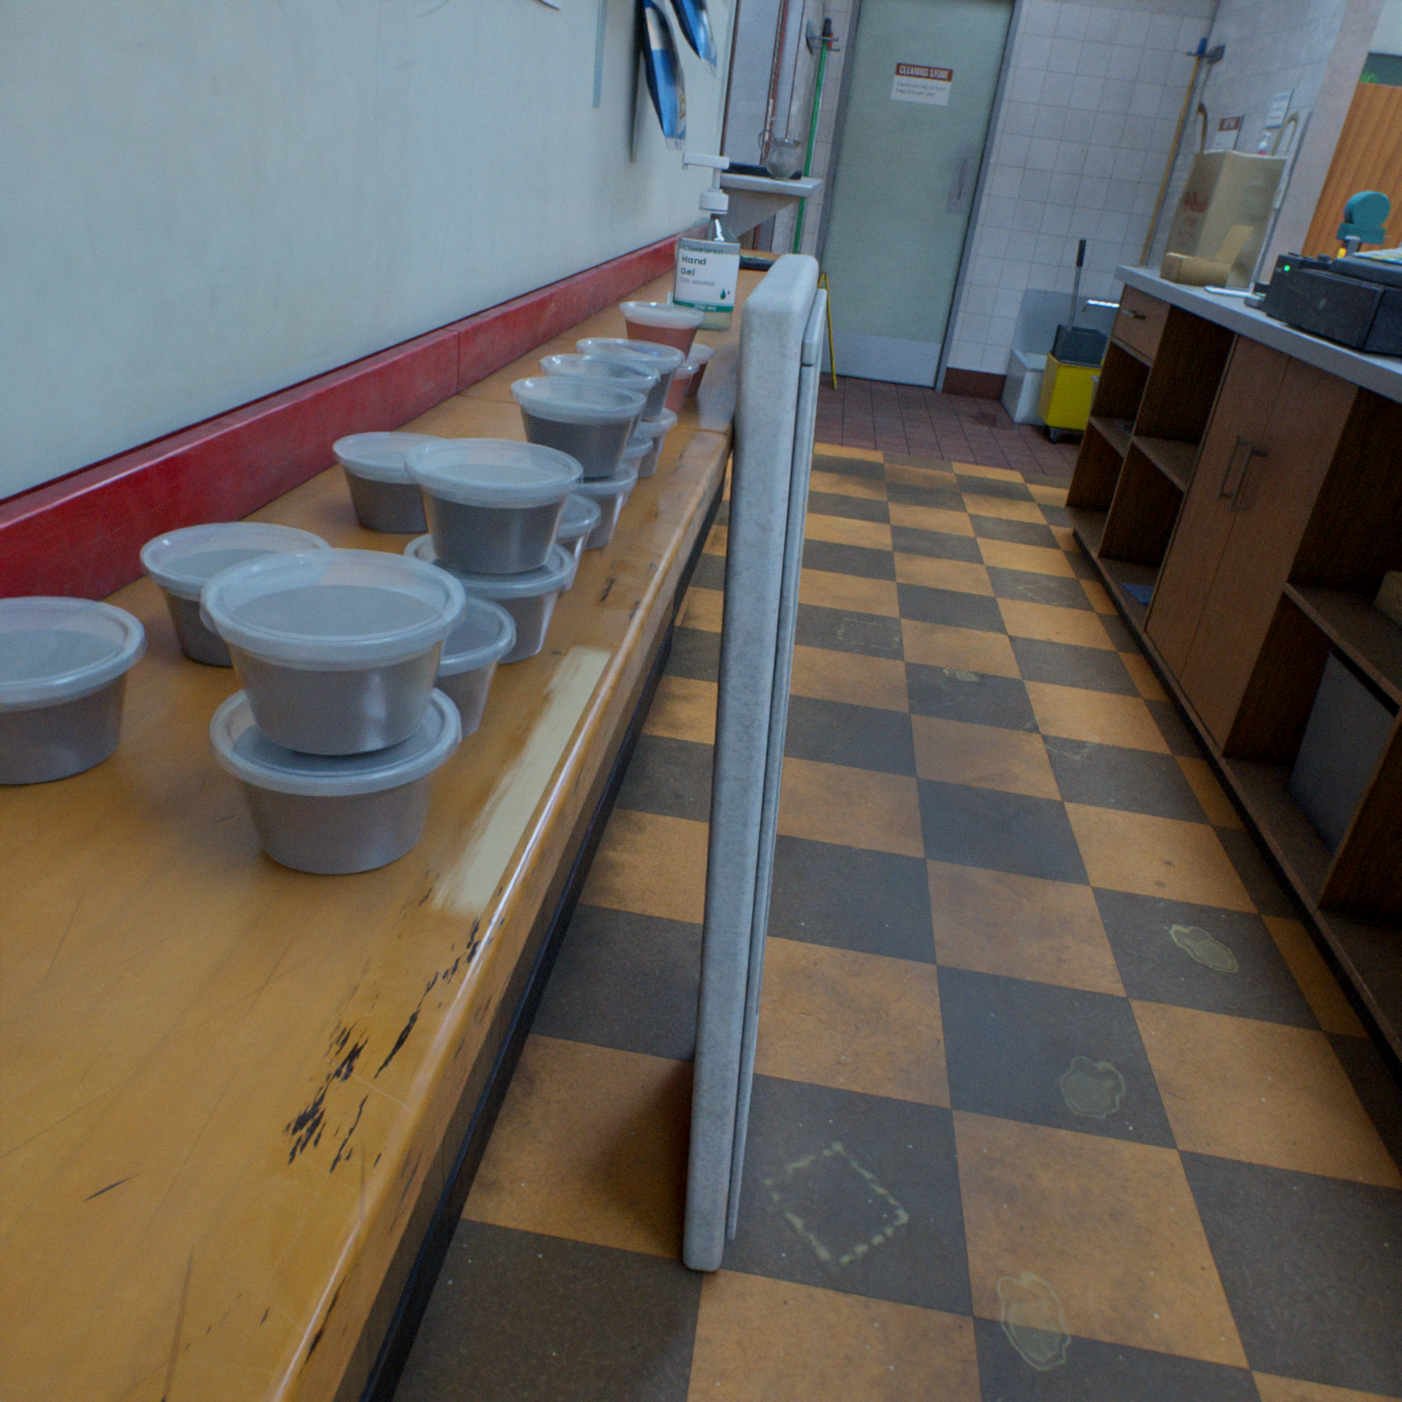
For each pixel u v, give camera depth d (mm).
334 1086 232
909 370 6530
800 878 1953
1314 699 2259
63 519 399
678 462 715
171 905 277
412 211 720
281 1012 249
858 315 6435
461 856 309
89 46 398
